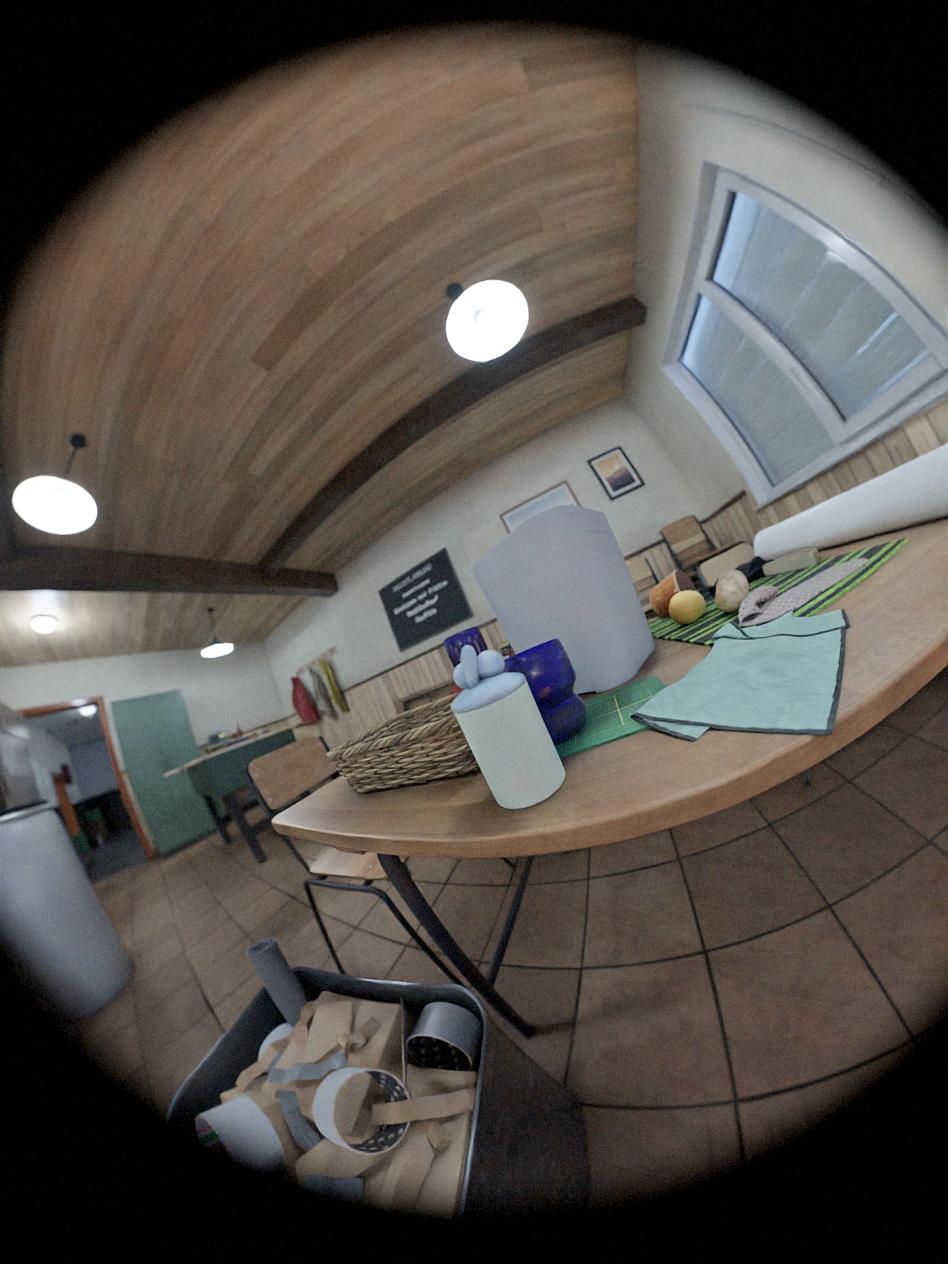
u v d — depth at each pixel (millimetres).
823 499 723
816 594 217
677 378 1275
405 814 224
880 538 210
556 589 362
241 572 1986
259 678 3635
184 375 552
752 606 282
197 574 1564
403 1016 122
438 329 1026
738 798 102
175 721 1978
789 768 92
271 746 1646
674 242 490
